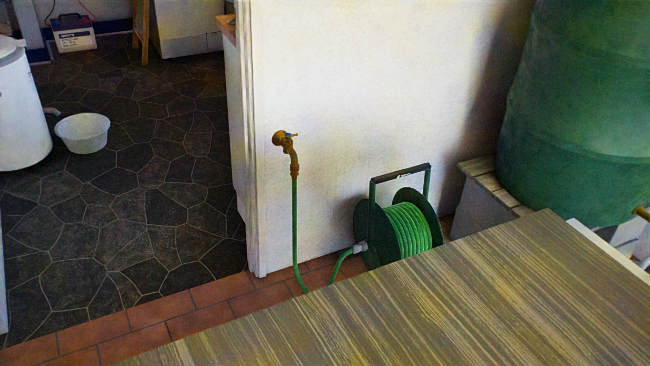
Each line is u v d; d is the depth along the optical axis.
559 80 1.616
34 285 2.046
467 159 2.317
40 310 1.956
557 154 1.712
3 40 2.388
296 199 1.804
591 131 1.617
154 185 2.558
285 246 2.101
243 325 0.960
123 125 2.966
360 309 1.000
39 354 1.813
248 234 2.028
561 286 1.070
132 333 1.893
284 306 0.997
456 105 2.093
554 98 1.649
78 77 3.384
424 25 1.801
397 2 1.700
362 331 0.961
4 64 2.286
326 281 2.124
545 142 1.719
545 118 1.697
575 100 1.601
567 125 1.650
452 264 1.104
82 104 3.124
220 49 3.726
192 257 2.195
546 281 1.078
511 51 2.063
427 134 2.111
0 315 1.815
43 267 2.119
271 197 1.922
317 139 1.867
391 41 1.775
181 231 2.315
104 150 2.768
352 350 0.928
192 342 0.927
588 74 1.546
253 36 1.528
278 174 1.876
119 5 3.857
